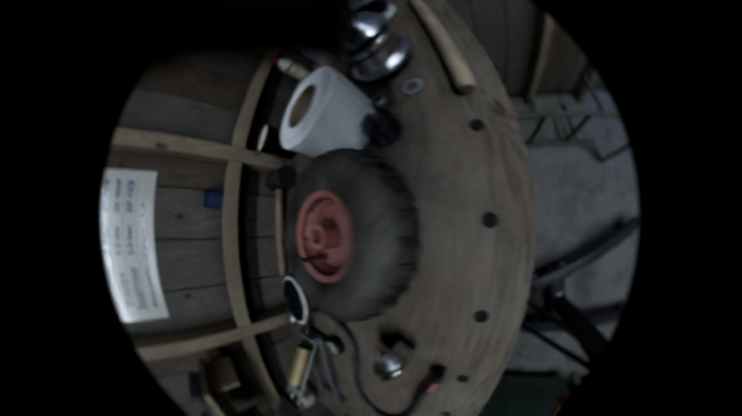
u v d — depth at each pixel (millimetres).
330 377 283
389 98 225
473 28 303
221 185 358
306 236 251
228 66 290
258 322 366
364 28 131
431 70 178
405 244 138
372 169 158
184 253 257
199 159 279
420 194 196
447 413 131
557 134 478
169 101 168
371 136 190
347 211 168
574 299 391
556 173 515
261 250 466
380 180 152
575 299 386
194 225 289
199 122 270
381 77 207
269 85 445
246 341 317
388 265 140
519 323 111
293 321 400
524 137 620
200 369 154
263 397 321
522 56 329
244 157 366
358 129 222
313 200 224
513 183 128
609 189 273
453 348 154
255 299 424
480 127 147
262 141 336
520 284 118
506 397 348
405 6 191
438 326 171
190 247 274
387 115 177
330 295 183
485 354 127
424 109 190
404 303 203
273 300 479
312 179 210
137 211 142
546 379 303
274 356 426
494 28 263
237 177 353
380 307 147
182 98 201
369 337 238
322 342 299
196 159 274
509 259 129
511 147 127
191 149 235
